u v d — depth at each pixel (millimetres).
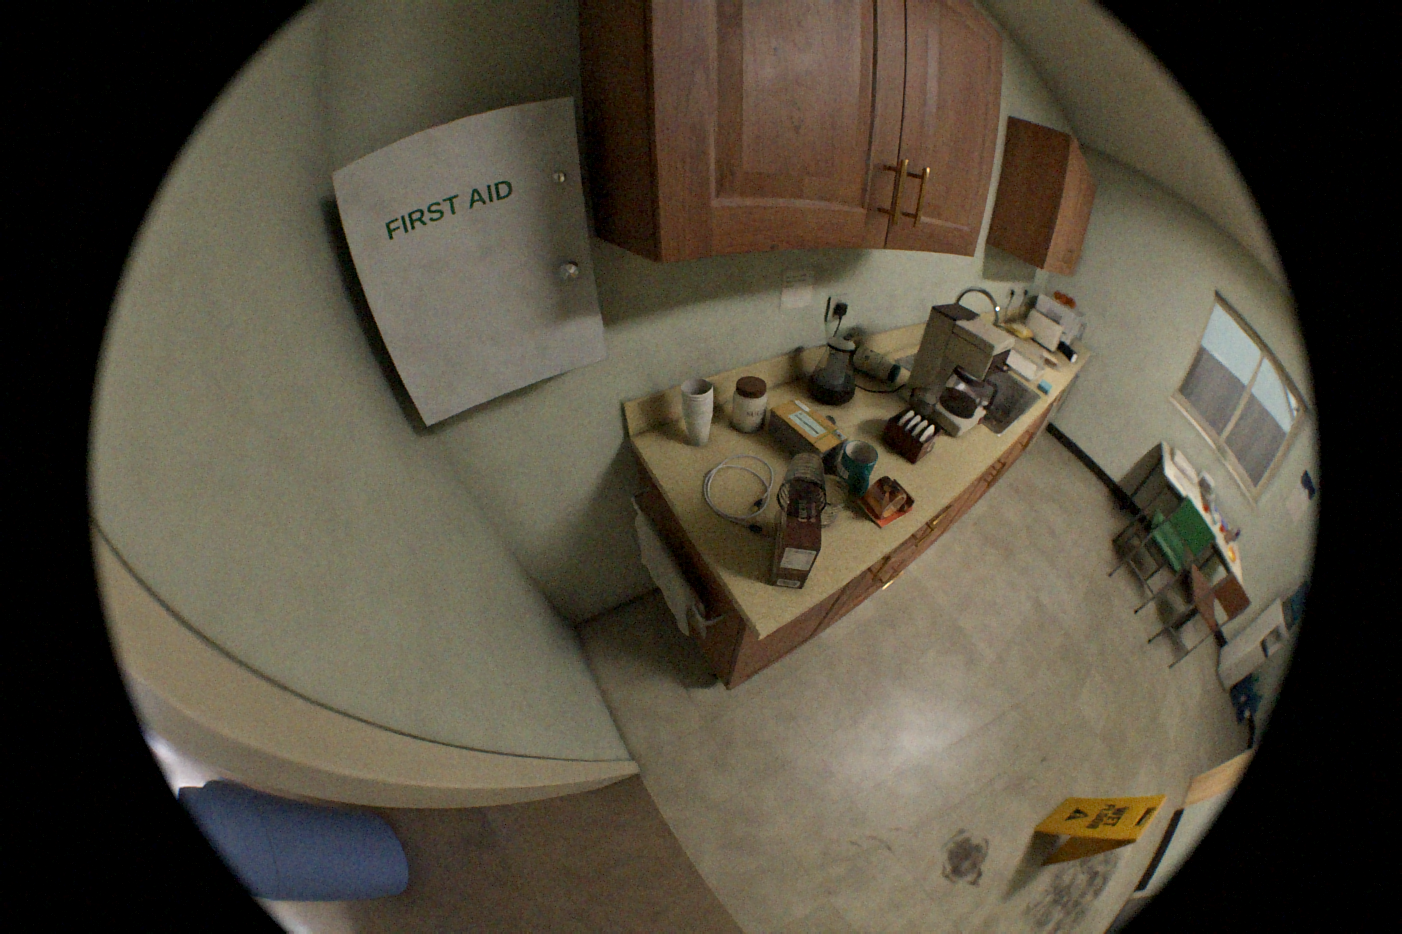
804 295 948
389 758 164
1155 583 1257
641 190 366
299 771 81
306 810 346
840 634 1447
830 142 367
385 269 333
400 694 242
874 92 318
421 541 451
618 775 791
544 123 318
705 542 735
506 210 383
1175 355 1018
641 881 755
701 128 299
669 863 816
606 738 967
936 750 1033
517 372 561
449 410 531
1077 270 1598
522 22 223
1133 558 1452
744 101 289
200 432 78
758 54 241
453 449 724
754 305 898
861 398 1083
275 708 83
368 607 259
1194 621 885
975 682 1204
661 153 306
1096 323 1639
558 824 892
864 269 986
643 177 348
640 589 1568
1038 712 1017
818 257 880
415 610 354
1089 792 601
